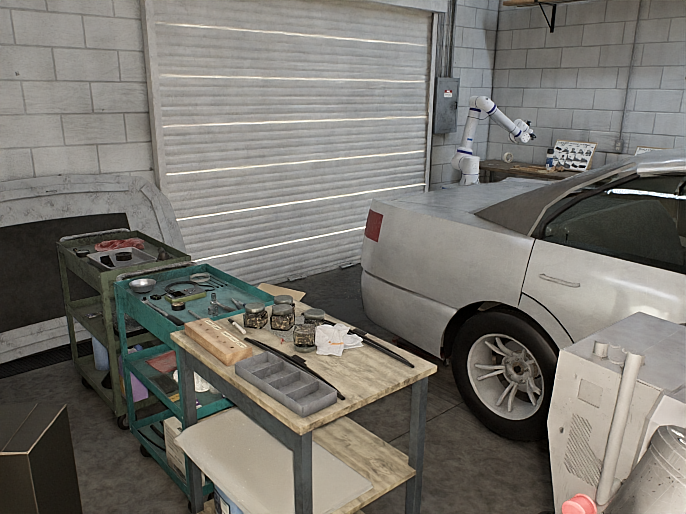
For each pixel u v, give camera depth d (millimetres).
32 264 3616
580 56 5726
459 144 6400
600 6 5494
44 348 3640
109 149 3919
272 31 4515
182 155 4231
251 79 4472
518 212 2664
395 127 5612
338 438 1976
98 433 2841
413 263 3094
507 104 6444
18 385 3285
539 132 6211
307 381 1605
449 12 5812
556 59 5918
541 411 2626
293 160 4895
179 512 2322
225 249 4631
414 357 1782
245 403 1660
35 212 3634
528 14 6059
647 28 5219
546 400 2594
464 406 3123
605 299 2304
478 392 2915
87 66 3710
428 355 3530
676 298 2115
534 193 2662
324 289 4908
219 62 4270
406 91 5610
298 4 4612
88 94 3752
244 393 1598
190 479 2095
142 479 2513
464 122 6366
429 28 5646
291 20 4603
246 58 4412
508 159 6563
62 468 1937
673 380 600
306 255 5200
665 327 733
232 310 2198
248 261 4794
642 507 449
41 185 3655
